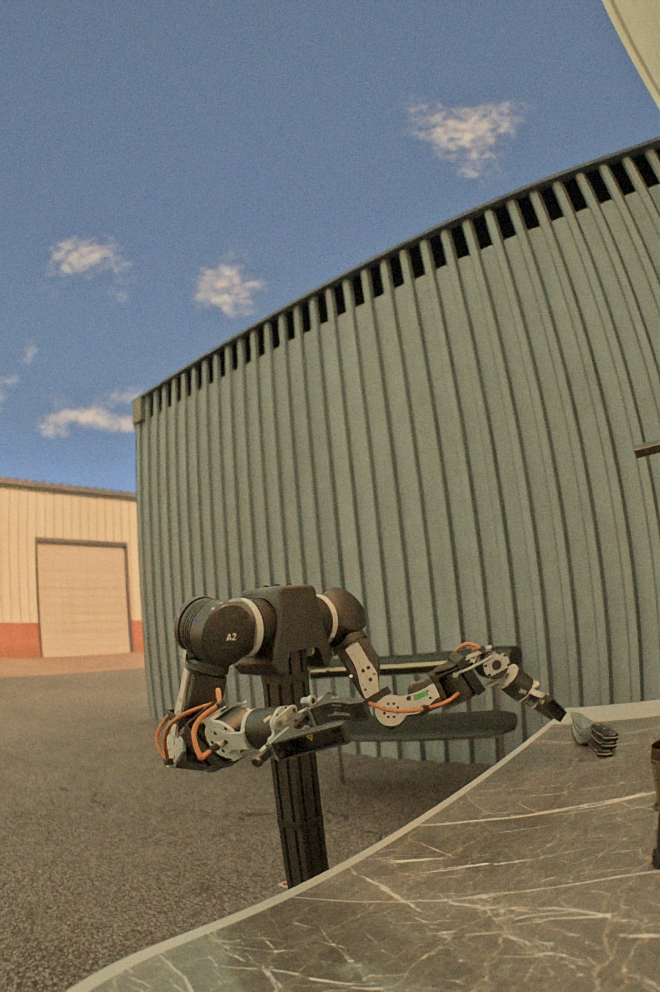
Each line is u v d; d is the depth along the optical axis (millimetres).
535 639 3288
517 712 3265
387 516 4146
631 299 2986
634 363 3000
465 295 3844
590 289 3208
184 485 5885
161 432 6376
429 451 3954
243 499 5255
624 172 3000
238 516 5263
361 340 4471
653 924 367
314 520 4584
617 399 3069
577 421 3228
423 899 519
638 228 2957
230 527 5347
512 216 3577
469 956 380
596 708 1340
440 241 4025
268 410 5140
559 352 3317
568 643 3109
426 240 4089
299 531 4695
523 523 3410
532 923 415
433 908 492
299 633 959
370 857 669
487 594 3546
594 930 377
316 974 377
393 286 4298
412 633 3880
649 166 2866
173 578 5935
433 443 3901
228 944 434
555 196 3376
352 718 640
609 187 3059
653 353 2903
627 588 2904
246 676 4970
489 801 829
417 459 4001
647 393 2938
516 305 3537
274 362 5154
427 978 356
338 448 4527
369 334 4420
